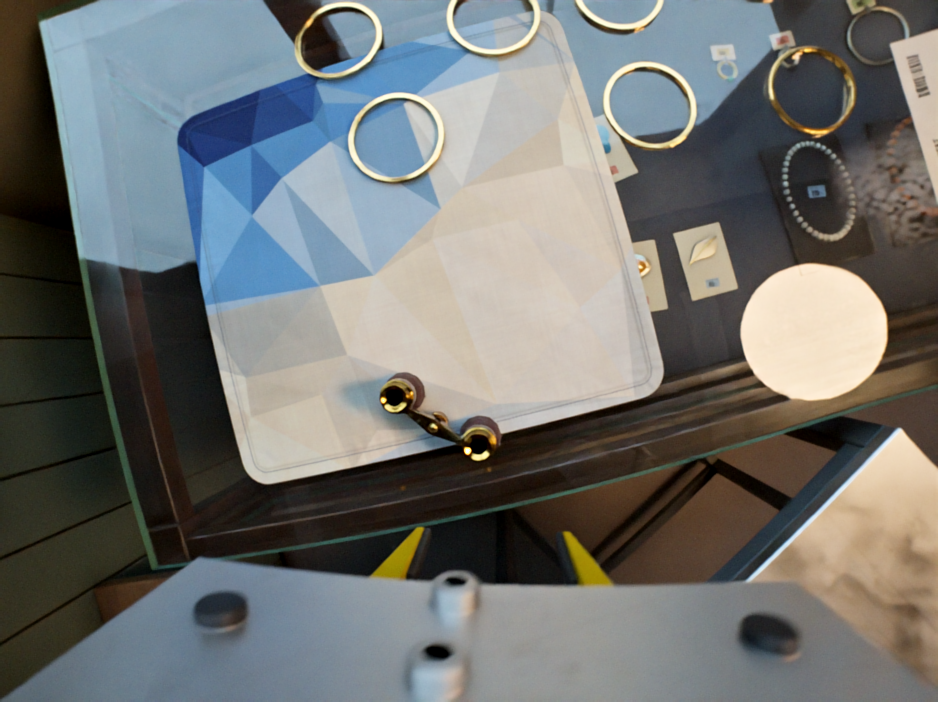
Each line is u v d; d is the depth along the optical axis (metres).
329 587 0.061
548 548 1.154
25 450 0.621
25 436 0.626
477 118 0.355
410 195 0.359
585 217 0.349
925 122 0.328
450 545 1.306
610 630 0.051
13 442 0.606
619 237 0.347
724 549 1.244
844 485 0.349
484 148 0.355
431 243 0.358
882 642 0.345
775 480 1.233
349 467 0.364
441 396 0.358
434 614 0.055
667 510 1.130
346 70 0.363
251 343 0.370
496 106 0.354
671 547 1.257
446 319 0.357
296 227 0.366
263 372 0.369
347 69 0.363
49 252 0.739
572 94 0.349
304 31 0.366
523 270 0.353
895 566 0.344
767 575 0.354
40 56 0.457
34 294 0.694
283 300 0.367
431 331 0.358
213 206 0.372
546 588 0.062
